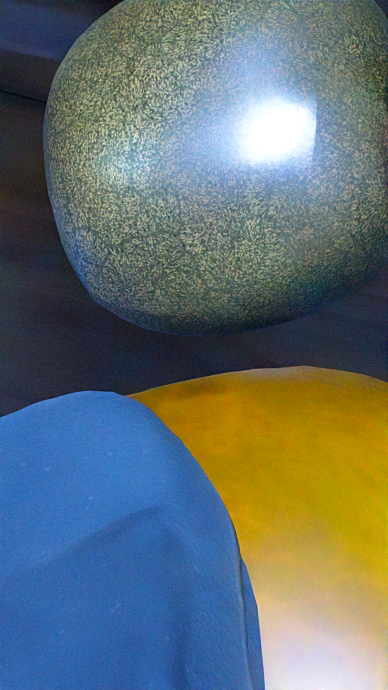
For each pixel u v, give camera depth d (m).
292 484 0.129
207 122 0.243
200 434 0.135
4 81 0.290
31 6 0.274
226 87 0.244
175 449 0.112
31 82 0.291
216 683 0.095
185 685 0.091
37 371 0.377
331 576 0.124
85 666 0.093
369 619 0.123
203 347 0.371
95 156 0.248
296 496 0.129
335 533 0.127
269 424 0.135
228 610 0.103
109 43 0.254
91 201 0.249
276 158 0.241
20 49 0.283
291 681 0.121
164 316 0.254
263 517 0.127
